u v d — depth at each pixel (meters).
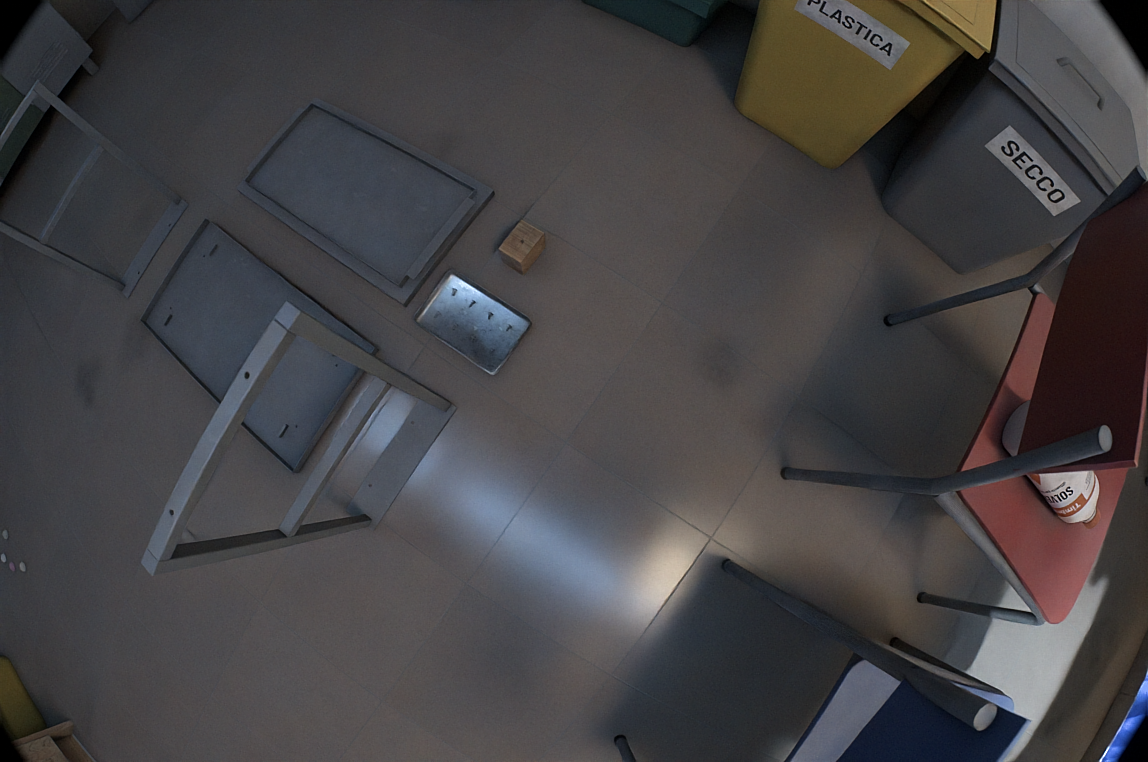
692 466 1.041
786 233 1.111
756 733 0.960
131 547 1.006
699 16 1.035
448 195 1.095
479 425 1.052
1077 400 0.345
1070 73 0.529
